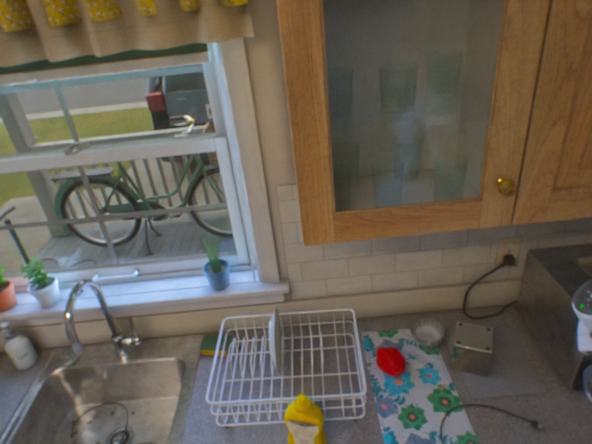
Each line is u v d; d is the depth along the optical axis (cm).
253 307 144.2
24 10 92.6
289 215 128.3
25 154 129.4
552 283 118.3
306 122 80.8
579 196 90.4
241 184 130.4
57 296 140.3
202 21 93.4
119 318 145.6
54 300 139.5
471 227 93.5
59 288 148.2
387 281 141.8
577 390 113.1
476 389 119.1
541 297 124.7
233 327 148.5
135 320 145.7
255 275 143.6
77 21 94.8
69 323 114.0
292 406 103.5
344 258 136.7
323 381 126.9
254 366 134.4
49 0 89.2
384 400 119.2
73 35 96.1
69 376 143.0
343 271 139.3
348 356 134.1
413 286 143.2
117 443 134.6
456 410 114.4
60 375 142.0
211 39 94.1
